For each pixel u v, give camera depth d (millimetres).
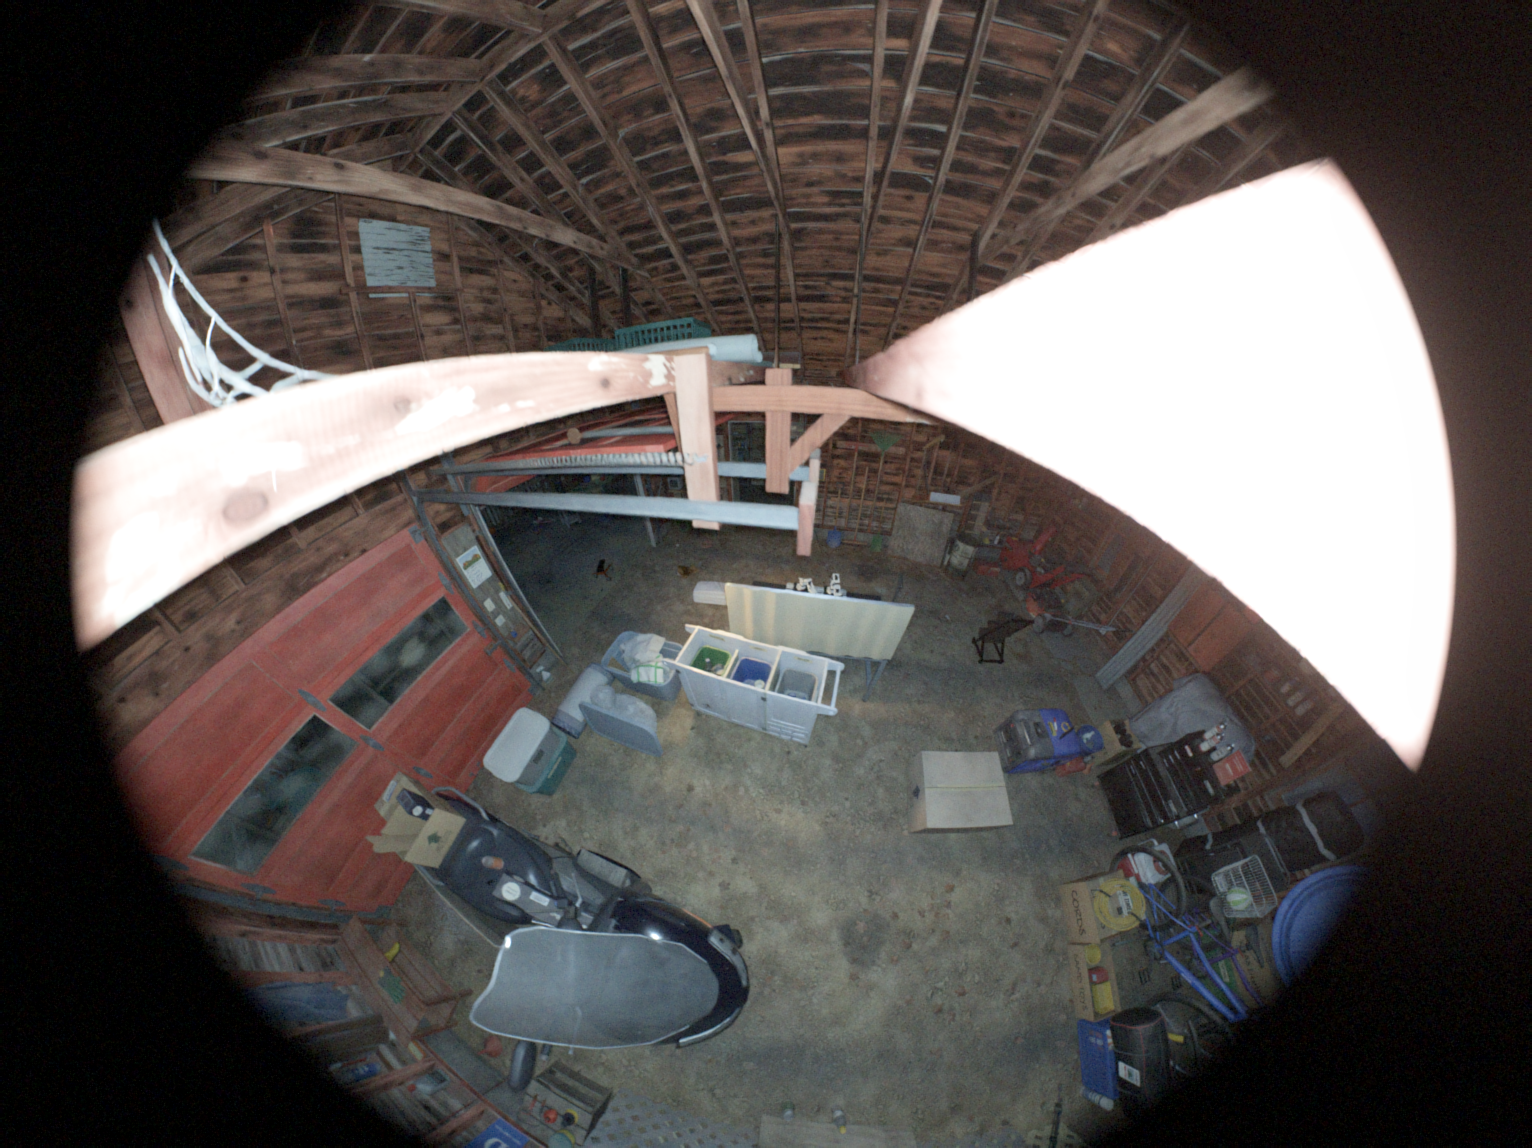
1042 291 80
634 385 511
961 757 1697
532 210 1106
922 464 3958
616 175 1007
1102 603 2589
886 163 646
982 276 1530
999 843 1297
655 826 1619
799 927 1062
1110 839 969
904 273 1760
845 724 2373
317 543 702
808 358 3402
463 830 819
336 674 747
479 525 1806
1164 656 1559
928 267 1633
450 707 1529
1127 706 1823
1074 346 71
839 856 1455
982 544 4424
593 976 432
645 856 1420
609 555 4722
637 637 2702
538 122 525
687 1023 352
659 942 601
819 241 1606
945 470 3914
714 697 2122
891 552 4602
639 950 540
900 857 1390
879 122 656
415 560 1335
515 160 698
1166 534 1675
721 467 1160
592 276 1790
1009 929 772
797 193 1208
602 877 1100
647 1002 387
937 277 1700
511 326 1766
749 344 964
